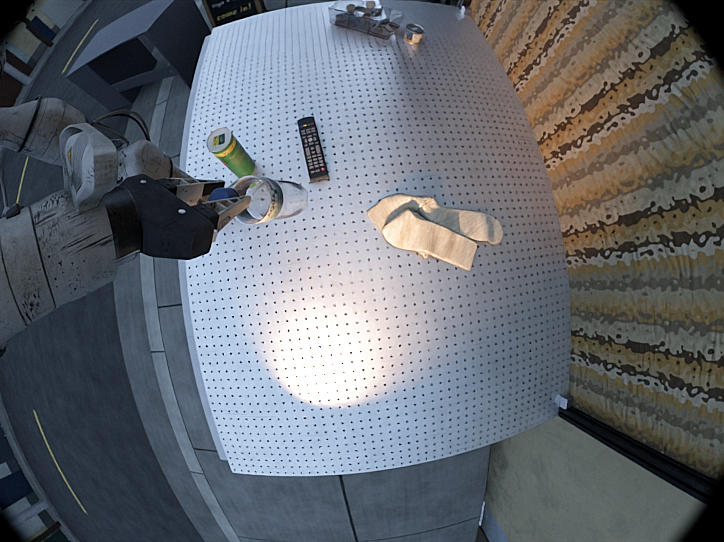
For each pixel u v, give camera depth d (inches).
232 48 27.64
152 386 56.40
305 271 26.42
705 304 6.36
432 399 25.93
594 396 20.49
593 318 21.95
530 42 19.50
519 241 26.52
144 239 5.83
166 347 56.77
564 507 22.41
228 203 9.02
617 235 17.34
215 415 25.84
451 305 26.29
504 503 43.15
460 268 26.42
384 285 26.37
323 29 27.69
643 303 14.32
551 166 25.68
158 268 57.50
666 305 11.26
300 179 26.77
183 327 56.97
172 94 59.52
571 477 23.76
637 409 13.12
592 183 19.49
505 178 26.79
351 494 55.32
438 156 26.86
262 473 25.56
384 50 27.48
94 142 3.05
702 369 5.66
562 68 17.00
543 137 25.44
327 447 25.73
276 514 54.92
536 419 25.72
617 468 14.97
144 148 13.82
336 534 54.61
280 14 27.93
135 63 50.43
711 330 5.34
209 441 55.85
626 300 16.73
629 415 14.07
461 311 26.26
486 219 26.04
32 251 2.54
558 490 25.79
